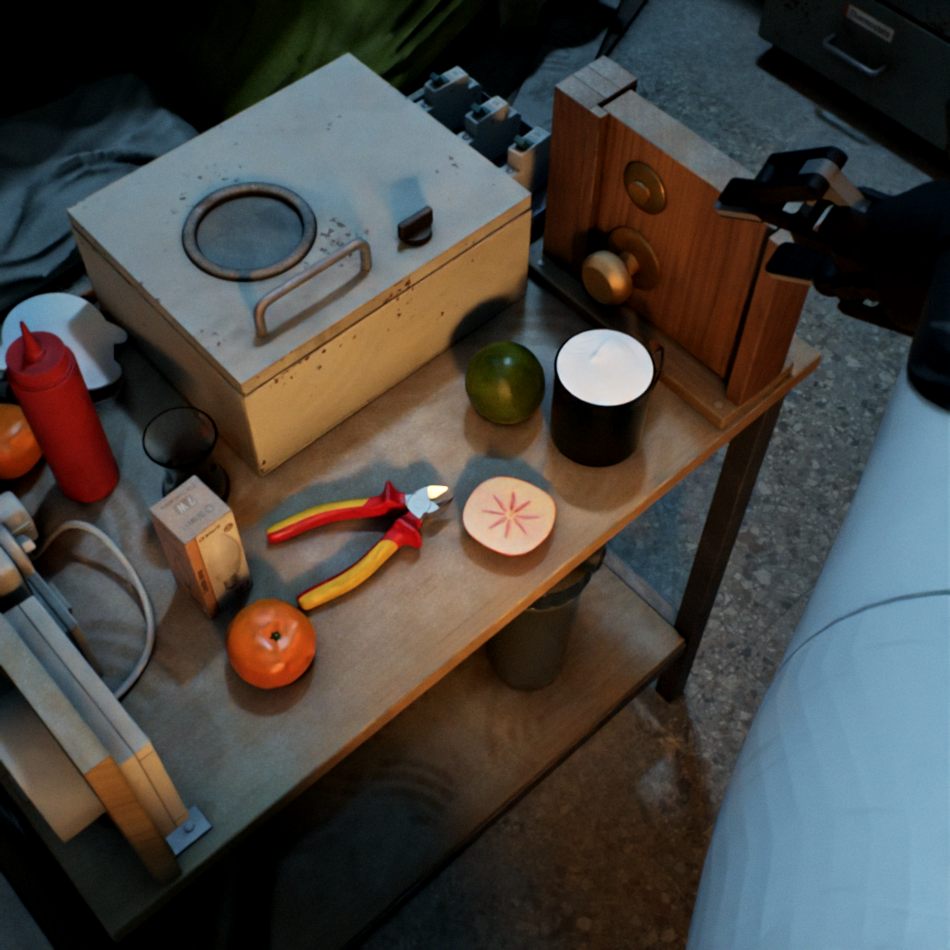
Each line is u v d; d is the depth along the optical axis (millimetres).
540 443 1124
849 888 205
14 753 778
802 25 2420
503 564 1055
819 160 625
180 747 964
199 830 925
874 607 272
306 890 1454
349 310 1038
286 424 1075
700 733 1778
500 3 2303
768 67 2583
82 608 1030
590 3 2640
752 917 215
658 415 1142
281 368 1020
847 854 211
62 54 2416
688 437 1128
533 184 1277
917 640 250
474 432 1130
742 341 1066
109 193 1113
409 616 1027
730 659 1842
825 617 285
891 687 240
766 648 1852
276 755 961
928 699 233
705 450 1122
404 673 999
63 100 2290
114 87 2297
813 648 275
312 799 1515
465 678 1603
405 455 1116
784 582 1914
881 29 2285
